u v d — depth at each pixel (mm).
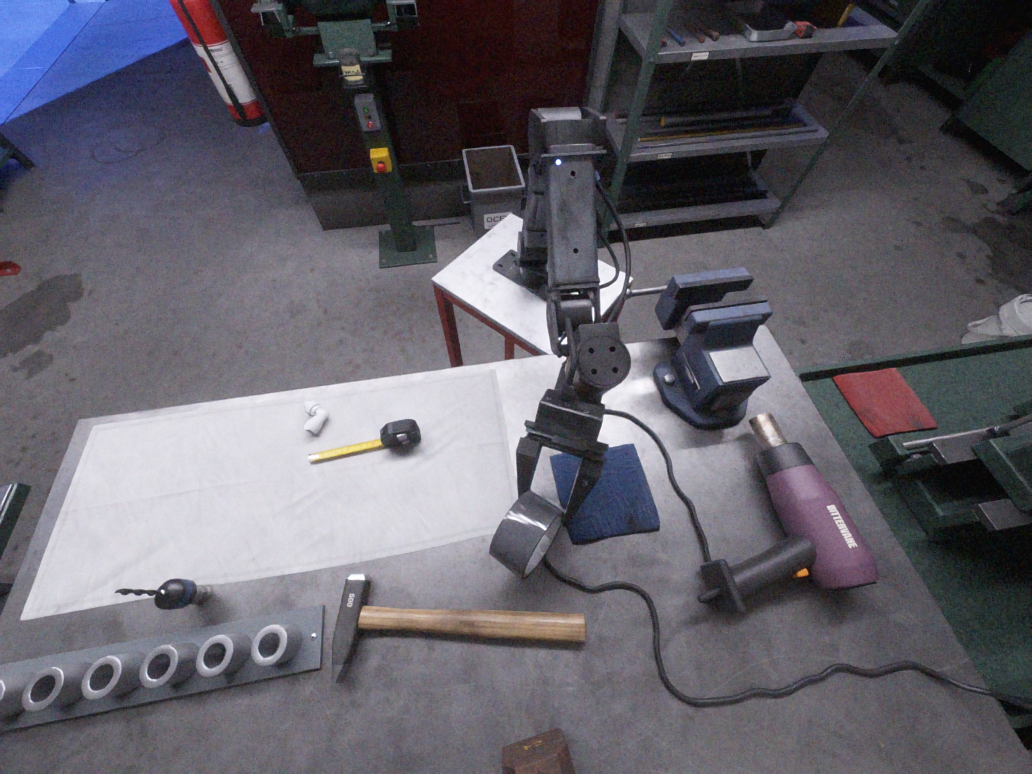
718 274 628
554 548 569
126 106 2797
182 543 567
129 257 2068
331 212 2094
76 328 1839
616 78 1768
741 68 1821
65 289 1956
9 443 1561
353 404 679
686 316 605
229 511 590
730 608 489
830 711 481
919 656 509
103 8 3624
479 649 509
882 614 532
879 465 717
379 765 453
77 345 1792
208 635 509
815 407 684
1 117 2707
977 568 634
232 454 633
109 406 1644
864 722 476
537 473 623
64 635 512
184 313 1888
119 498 598
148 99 2846
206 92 2901
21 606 528
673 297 634
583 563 560
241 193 2333
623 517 585
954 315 1922
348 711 477
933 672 494
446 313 989
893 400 776
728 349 612
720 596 507
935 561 639
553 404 398
